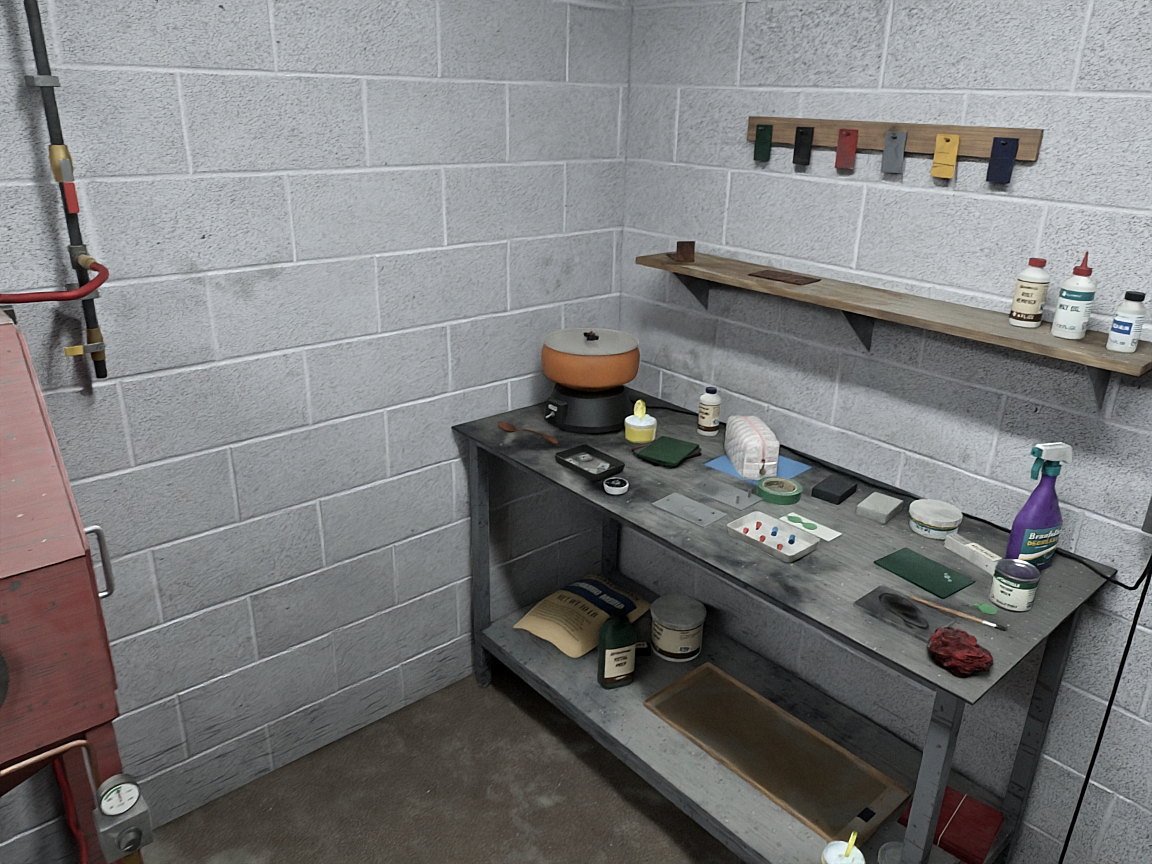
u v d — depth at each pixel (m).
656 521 1.875
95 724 1.308
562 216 2.435
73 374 1.715
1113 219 1.607
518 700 2.621
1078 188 1.640
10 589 1.172
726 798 1.992
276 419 2.034
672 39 2.301
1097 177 1.612
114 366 1.761
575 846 2.118
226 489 2.002
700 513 1.906
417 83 2.023
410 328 2.211
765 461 2.065
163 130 1.694
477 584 2.538
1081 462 1.748
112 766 1.357
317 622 2.282
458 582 2.581
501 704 2.602
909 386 2.001
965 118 1.771
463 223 2.221
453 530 2.507
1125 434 1.674
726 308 2.368
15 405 1.224
